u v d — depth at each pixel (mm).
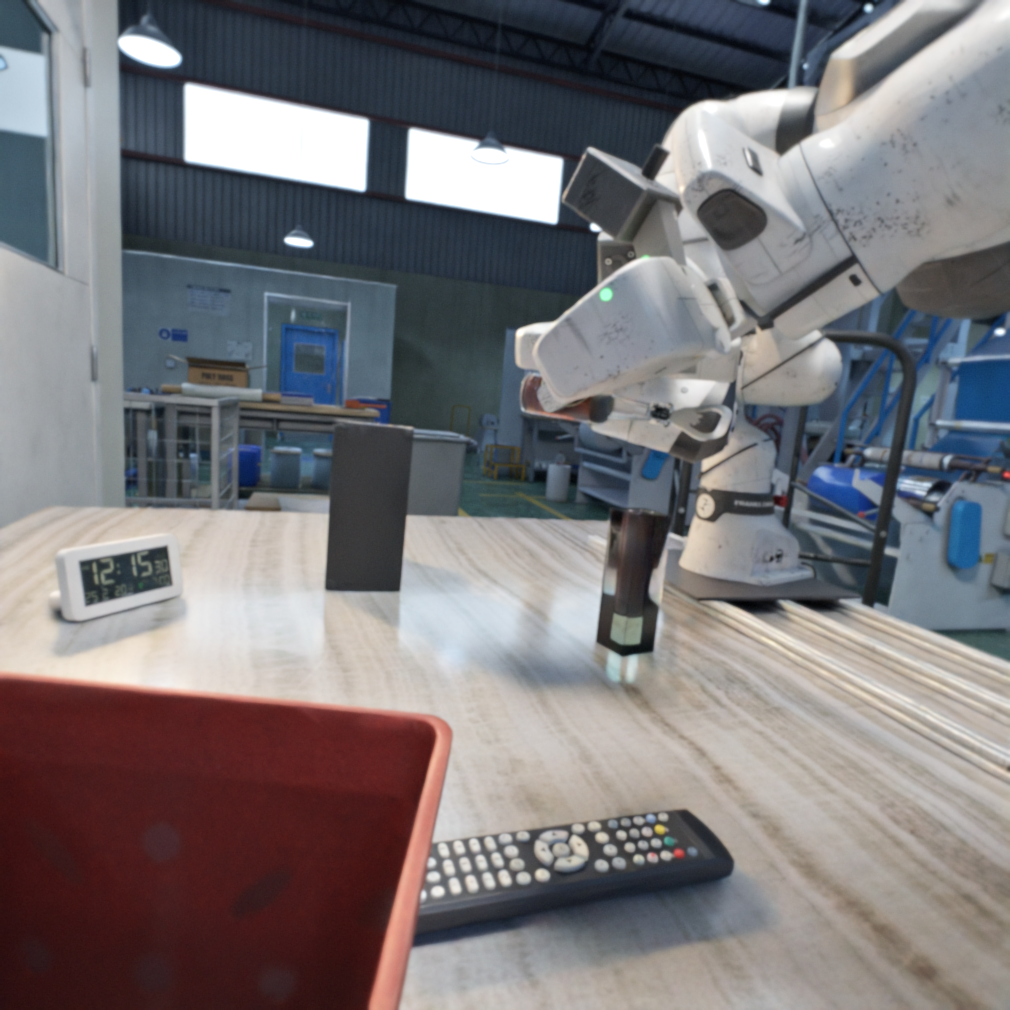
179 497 5198
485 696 605
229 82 10930
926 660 803
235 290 7909
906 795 498
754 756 538
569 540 1344
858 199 290
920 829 457
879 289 318
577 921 349
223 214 11288
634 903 366
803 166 304
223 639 686
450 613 829
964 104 260
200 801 226
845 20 11446
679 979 319
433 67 11737
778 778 507
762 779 504
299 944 227
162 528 1152
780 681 699
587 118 12650
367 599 856
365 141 11655
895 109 279
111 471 1979
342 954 227
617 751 527
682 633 827
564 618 847
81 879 228
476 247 12538
